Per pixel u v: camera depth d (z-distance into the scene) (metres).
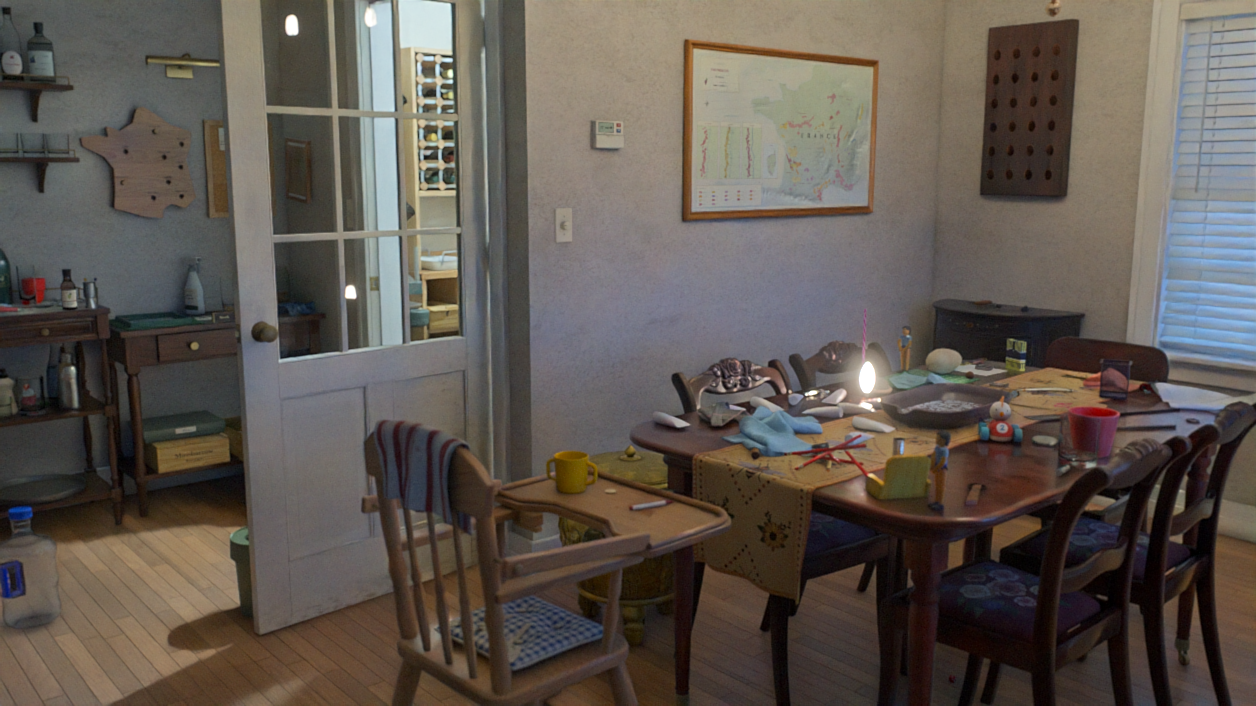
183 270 4.609
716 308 4.054
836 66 4.300
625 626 3.105
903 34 4.588
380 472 1.783
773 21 4.055
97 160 4.332
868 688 2.872
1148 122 4.127
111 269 4.420
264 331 3.004
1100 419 2.309
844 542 2.738
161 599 3.453
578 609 3.382
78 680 2.908
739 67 3.943
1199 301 4.100
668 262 3.861
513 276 3.535
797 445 2.405
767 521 2.193
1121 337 4.323
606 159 3.612
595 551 1.687
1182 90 4.075
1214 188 4.008
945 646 3.125
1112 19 4.213
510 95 3.436
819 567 2.646
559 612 1.920
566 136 3.491
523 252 3.476
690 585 2.621
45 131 4.196
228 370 4.794
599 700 2.804
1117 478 2.055
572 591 3.525
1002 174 4.568
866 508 2.002
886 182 4.645
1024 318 4.311
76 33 4.223
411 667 1.874
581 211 3.571
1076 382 3.159
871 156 4.517
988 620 2.241
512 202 3.493
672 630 3.230
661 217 3.810
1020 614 2.241
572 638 1.824
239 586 3.316
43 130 4.191
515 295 3.538
